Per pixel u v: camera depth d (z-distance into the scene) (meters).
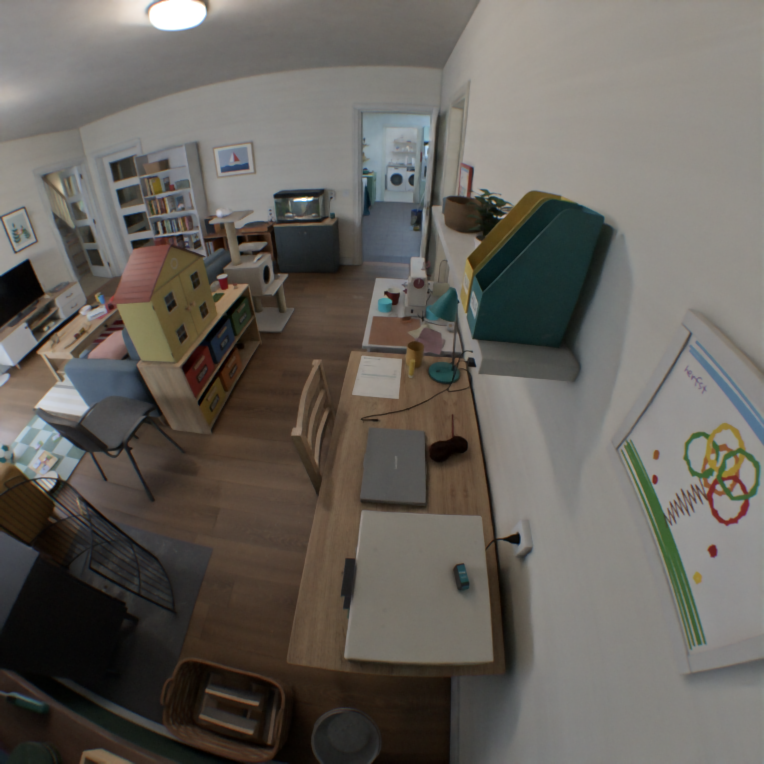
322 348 3.015
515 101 0.861
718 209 0.241
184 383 1.872
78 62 1.122
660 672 0.251
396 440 1.253
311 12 1.301
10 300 2.548
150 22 0.989
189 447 2.119
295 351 2.976
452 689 1.105
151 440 2.140
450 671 0.684
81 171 3.375
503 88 0.959
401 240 5.577
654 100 0.293
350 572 0.744
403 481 1.117
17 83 0.991
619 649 0.342
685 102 0.240
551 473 0.694
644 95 0.309
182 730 0.801
